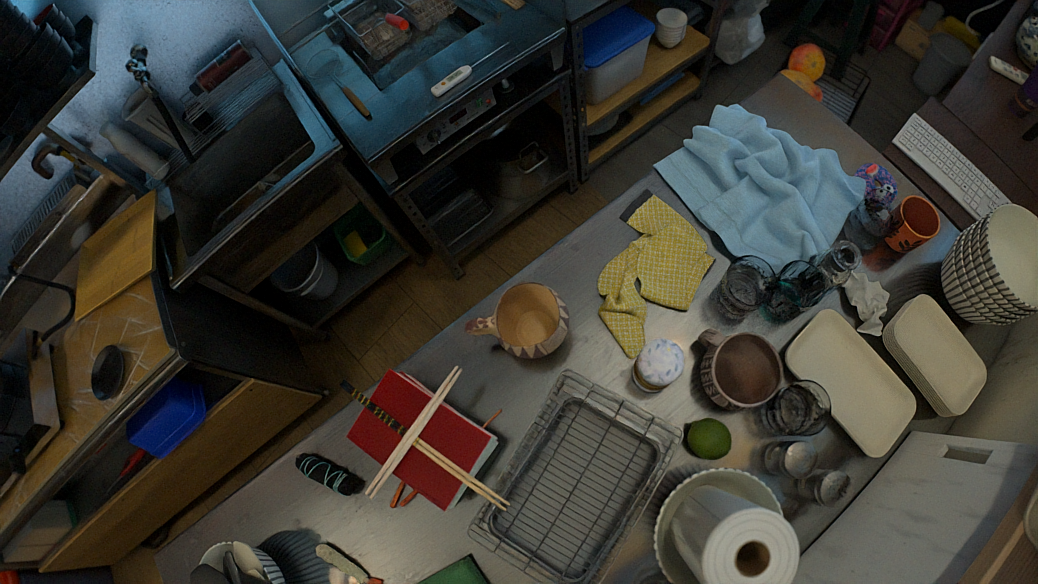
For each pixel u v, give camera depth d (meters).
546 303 0.758
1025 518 0.279
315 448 0.770
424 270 1.764
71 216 1.022
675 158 0.846
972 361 0.574
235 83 1.185
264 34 1.132
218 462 1.368
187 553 0.730
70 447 0.860
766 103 0.866
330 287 1.585
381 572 0.675
